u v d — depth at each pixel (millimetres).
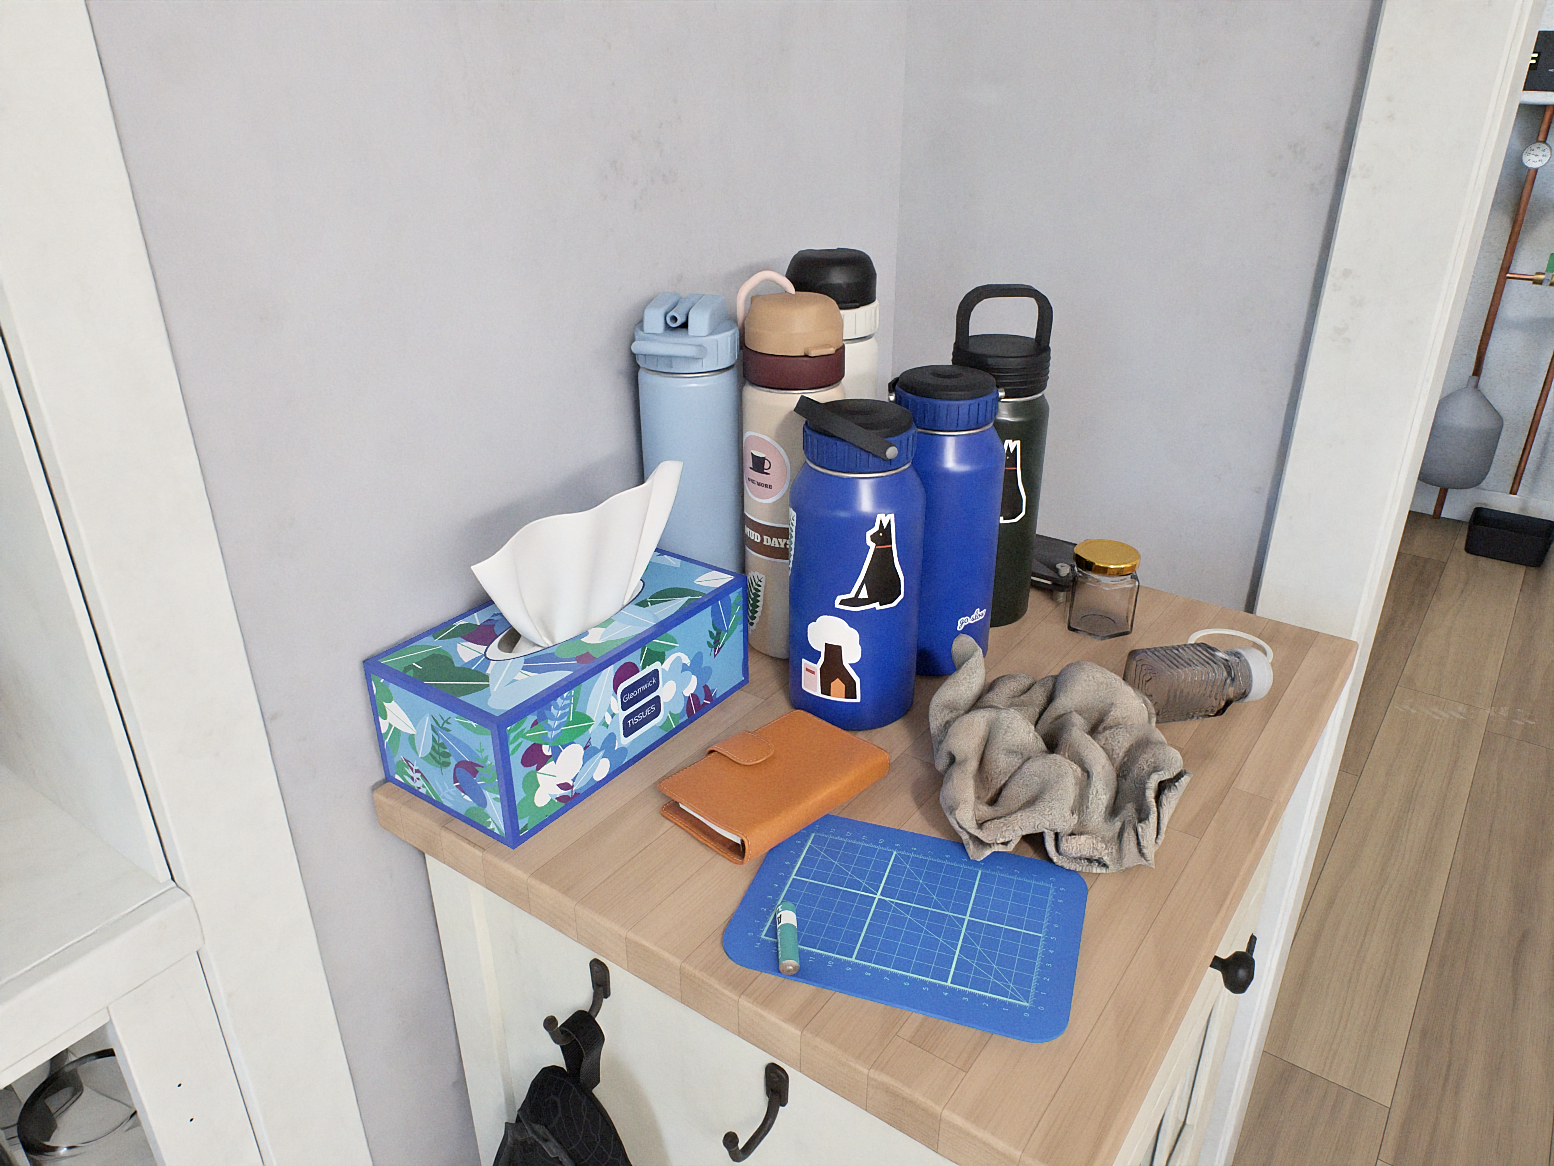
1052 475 1085
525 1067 783
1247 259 912
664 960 582
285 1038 696
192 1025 654
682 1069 661
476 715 626
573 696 665
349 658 683
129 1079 639
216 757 606
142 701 563
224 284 561
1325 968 1714
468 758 648
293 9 554
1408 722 2327
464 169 660
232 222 556
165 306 540
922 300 1098
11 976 559
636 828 674
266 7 543
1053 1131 487
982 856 635
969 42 979
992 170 1009
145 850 613
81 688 577
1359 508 915
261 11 541
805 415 686
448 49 631
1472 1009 1641
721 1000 565
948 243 1060
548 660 681
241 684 607
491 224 686
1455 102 780
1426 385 869
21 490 524
